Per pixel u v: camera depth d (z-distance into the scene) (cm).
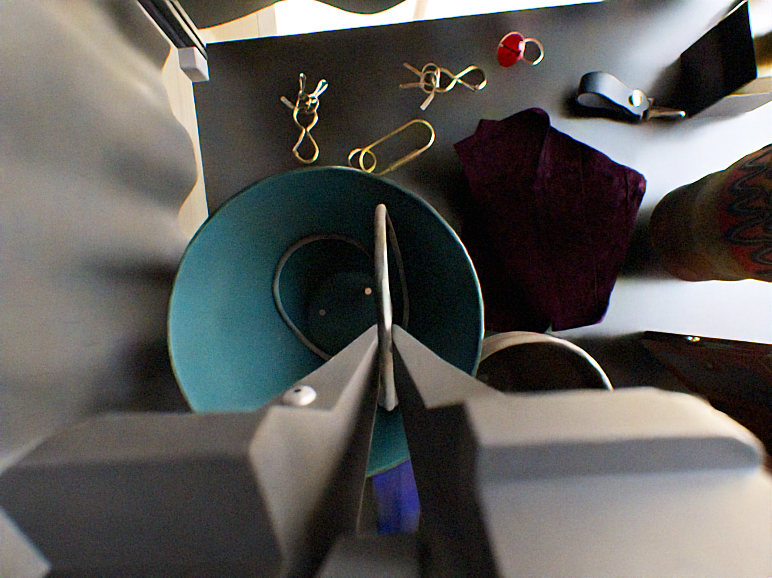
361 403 7.3
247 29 107.9
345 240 23.8
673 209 26.4
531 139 26.2
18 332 13.5
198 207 50.3
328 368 7.1
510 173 27.0
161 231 24.7
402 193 16.6
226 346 20.4
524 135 26.1
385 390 10.9
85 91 17.5
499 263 28.2
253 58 28.3
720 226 22.2
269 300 24.3
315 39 28.4
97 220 18.7
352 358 7.6
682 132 28.9
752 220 20.3
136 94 21.8
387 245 23.8
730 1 29.1
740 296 29.0
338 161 28.4
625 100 27.6
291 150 28.3
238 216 17.7
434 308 22.9
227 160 28.2
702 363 23.5
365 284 27.8
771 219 19.4
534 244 27.6
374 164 27.8
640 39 28.9
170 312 16.2
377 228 11.1
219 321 20.1
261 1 27.6
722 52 25.5
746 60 24.0
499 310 28.2
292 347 25.7
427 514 6.4
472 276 16.2
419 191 28.5
